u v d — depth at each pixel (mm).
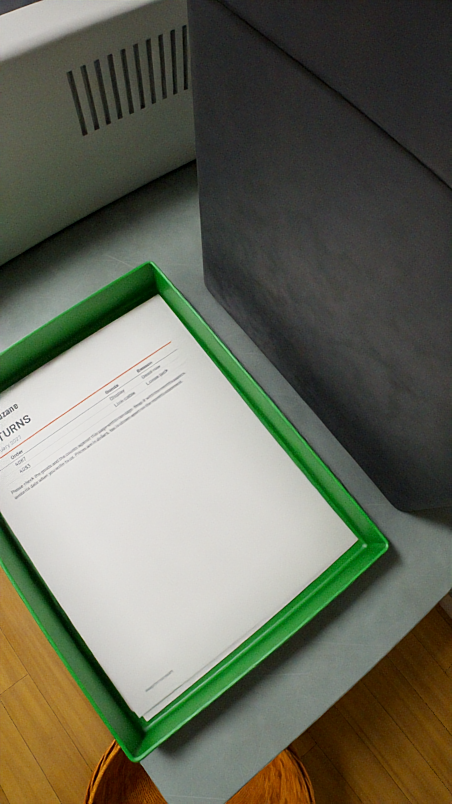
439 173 143
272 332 363
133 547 347
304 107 178
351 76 146
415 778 891
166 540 350
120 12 299
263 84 189
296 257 262
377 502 378
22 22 283
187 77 384
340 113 165
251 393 378
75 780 852
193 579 342
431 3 111
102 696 293
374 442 328
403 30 121
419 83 128
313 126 182
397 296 208
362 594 352
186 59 368
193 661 321
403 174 160
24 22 283
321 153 189
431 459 272
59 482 359
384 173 167
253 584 343
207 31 194
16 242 413
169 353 403
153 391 391
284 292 303
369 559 325
